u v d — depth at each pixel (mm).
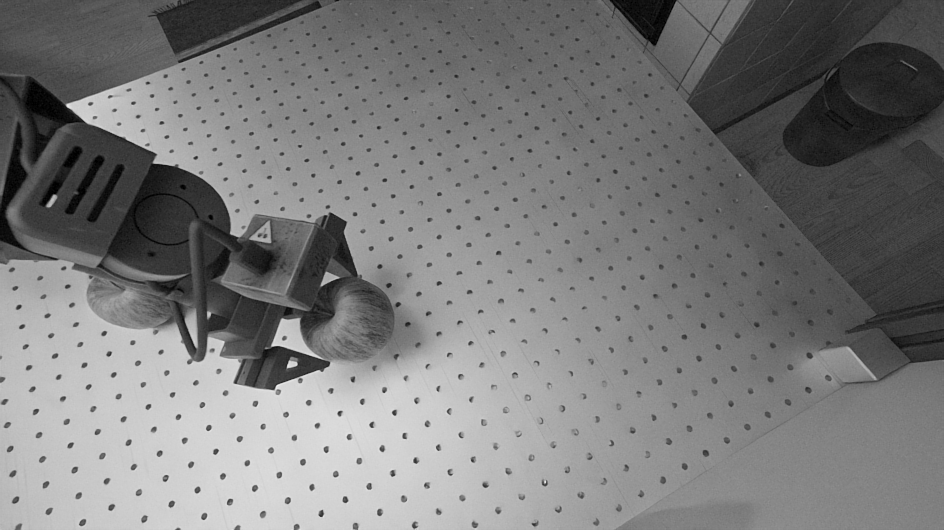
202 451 405
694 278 445
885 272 1263
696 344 422
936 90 1131
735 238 458
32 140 186
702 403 403
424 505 383
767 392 404
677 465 386
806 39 1120
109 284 404
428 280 454
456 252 464
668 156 495
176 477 398
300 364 334
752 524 268
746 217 466
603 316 435
